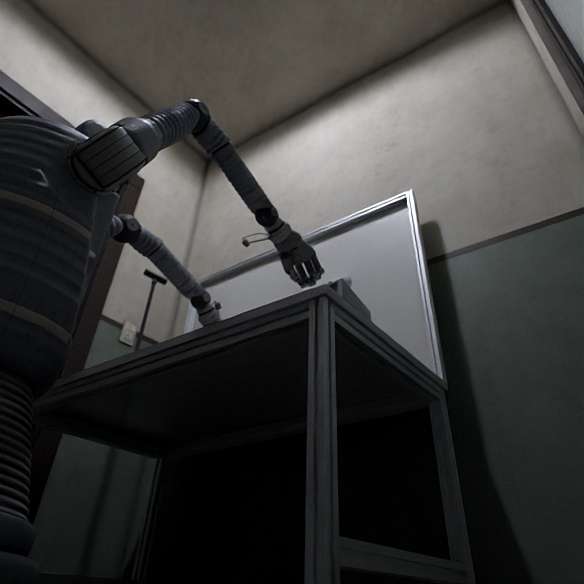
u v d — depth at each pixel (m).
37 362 0.945
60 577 1.587
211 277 2.617
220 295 2.536
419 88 2.675
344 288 1.634
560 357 1.524
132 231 1.759
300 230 2.582
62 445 2.009
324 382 0.986
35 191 1.034
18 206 0.991
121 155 1.121
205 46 2.899
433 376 1.503
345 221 2.248
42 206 1.023
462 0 2.676
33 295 0.944
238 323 1.221
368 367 1.428
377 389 1.562
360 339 1.192
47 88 2.594
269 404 1.676
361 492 1.643
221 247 2.910
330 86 3.110
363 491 1.641
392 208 2.162
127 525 2.123
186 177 3.336
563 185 1.849
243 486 1.916
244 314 1.224
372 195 2.417
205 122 1.549
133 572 1.829
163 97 3.183
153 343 2.593
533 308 1.657
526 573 1.283
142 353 1.385
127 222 1.749
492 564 1.334
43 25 2.726
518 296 1.710
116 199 1.282
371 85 2.957
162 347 1.346
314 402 0.977
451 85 2.537
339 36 2.844
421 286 1.813
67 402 1.546
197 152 3.549
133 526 2.118
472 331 1.735
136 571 1.829
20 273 0.937
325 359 1.019
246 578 1.704
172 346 1.325
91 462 2.087
